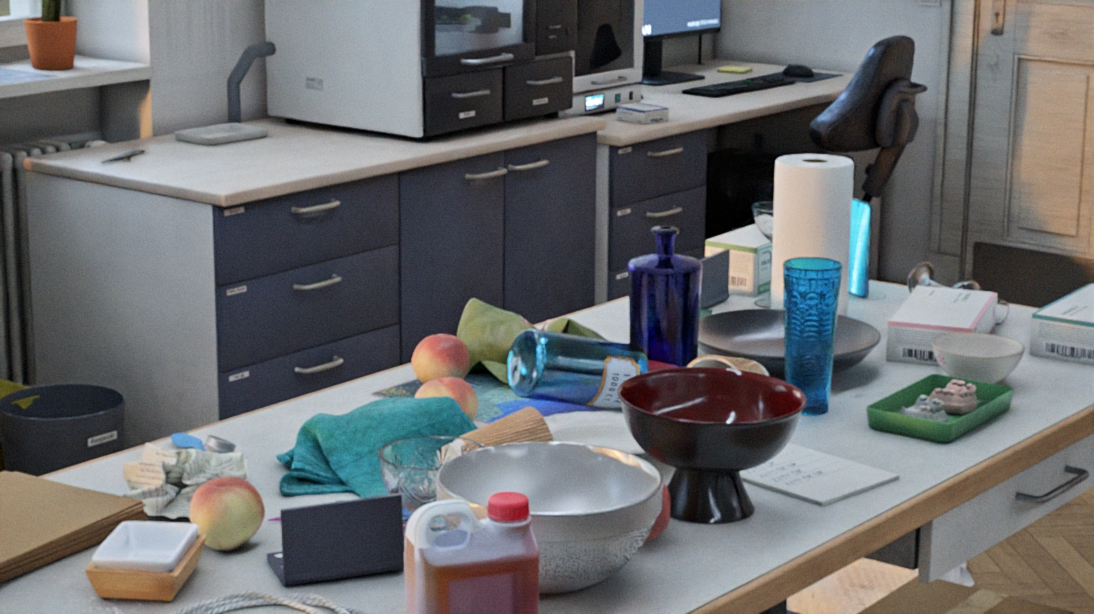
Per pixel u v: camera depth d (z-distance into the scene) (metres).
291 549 2.248
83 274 5.042
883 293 3.567
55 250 5.091
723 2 7.323
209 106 5.577
